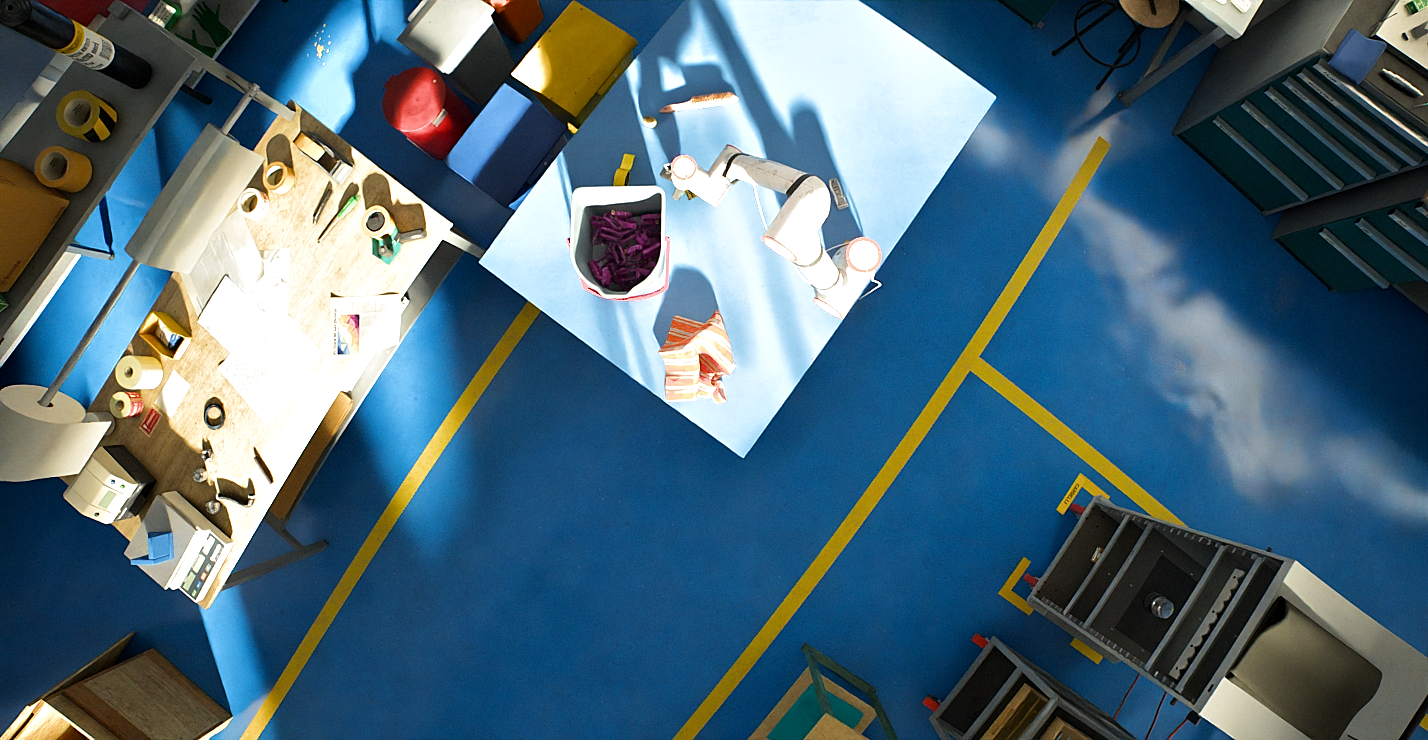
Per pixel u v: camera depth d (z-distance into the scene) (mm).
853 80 2417
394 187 2277
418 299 2938
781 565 3112
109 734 2589
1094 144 3199
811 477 3130
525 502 3124
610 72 2585
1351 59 2189
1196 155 3200
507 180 2551
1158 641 2449
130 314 3161
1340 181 2635
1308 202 3020
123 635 3086
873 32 2426
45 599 3093
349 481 3126
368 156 3195
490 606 3102
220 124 3206
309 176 2280
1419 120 2197
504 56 3049
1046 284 3168
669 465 3132
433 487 3126
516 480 3128
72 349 3153
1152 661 1991
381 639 3092
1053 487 3127
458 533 3116
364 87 3211
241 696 3074
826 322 2379
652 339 2377
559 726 3076
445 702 3079
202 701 3017
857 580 3109
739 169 2044
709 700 3083
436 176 3190
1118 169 3195
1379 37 2188
